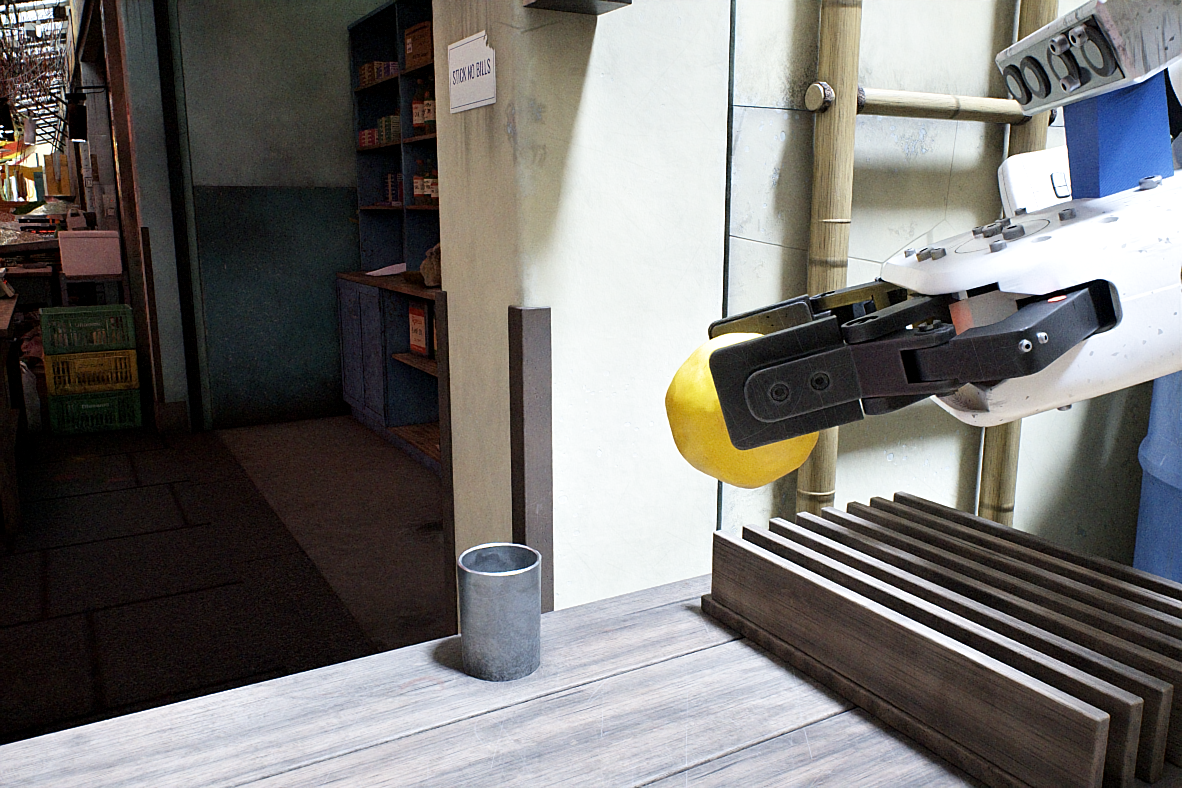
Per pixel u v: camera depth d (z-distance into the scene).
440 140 1.035
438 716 0.640
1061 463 1.384
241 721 0.634
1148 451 1.213
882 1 1.054
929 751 0.597
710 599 0.795
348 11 4.816
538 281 0.898
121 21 4.333
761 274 1.034
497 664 0.683
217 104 4.583
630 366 0.968
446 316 1.069
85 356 4.699
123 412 5.088
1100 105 0.277
